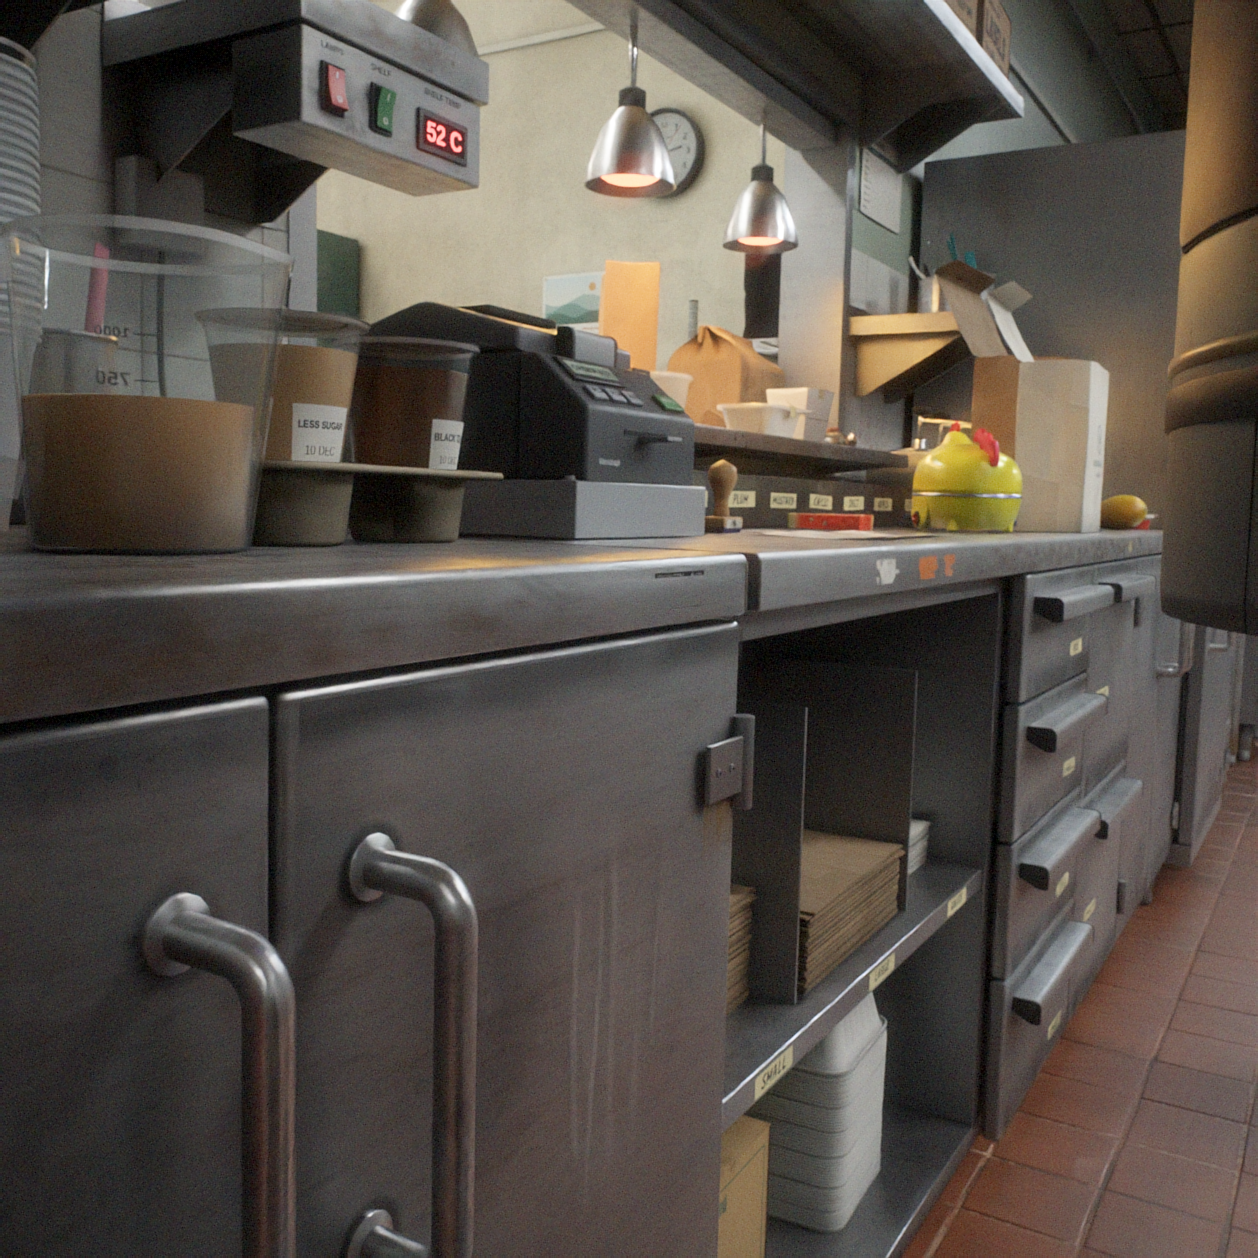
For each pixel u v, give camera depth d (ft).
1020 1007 4.936
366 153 3.613
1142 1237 5.171
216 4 3.439
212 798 1.384
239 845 1.426
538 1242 2.030
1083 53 15.194
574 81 14.607
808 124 8.414
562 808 2.004
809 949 3.536
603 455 3.101
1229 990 7.901
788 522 5.293
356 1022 1.613
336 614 1.524
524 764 1.904
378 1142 1.666
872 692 4.306
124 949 1.295
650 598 2.198
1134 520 7.762
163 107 3.739
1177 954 8.533
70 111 3.636
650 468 3.308
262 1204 1.267
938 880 4.657
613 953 2.176
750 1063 3.086
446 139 3.817
